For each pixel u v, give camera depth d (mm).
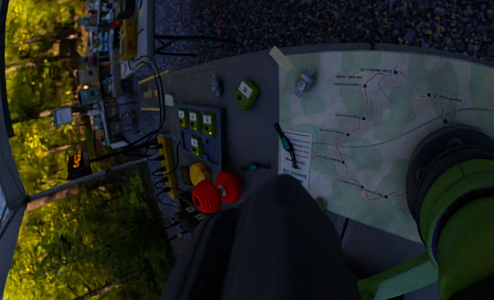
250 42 1245
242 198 614
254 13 1126
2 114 732
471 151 118
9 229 690
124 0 792
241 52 1340
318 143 377
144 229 3957
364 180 326
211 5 1364
